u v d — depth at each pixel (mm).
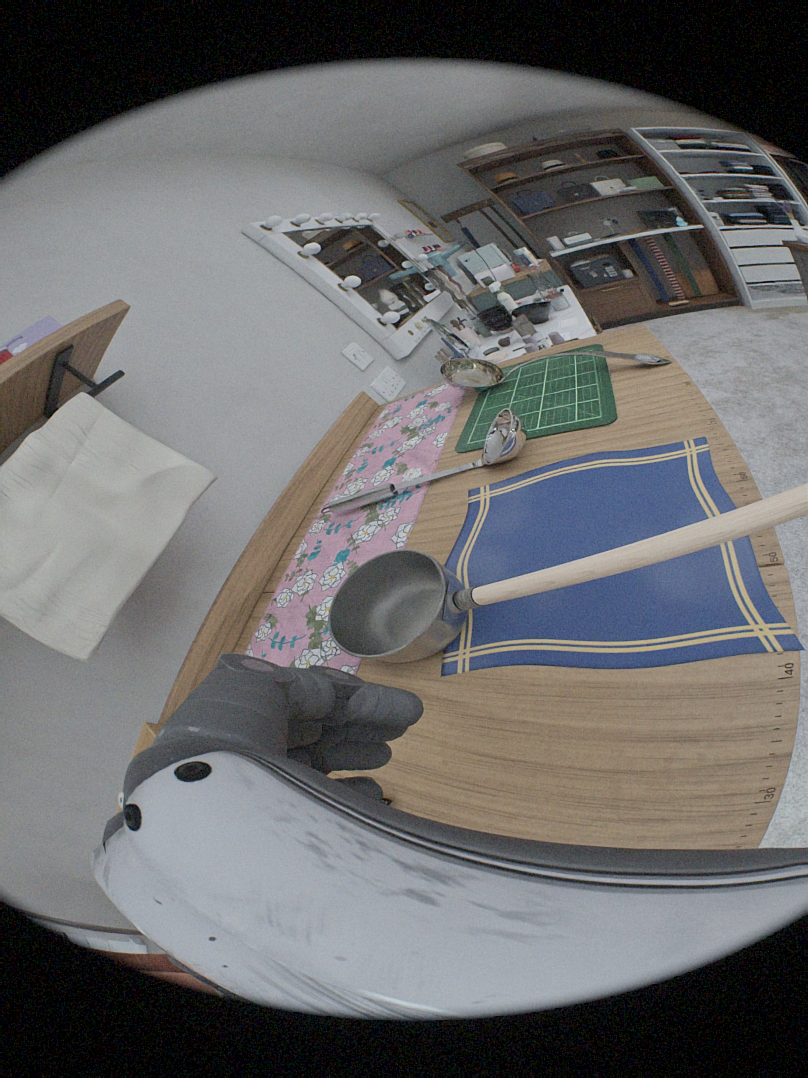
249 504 593
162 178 299
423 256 1157
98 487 276
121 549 291
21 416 262
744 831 80
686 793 127
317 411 738
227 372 575
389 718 100
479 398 579
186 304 494
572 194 1205
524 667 257
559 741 202
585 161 852
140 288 410
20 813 142
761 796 94
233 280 572
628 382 401
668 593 229
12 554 211
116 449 300
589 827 142
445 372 588
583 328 883
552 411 444
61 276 272
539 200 1358
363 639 342
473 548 368
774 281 1227
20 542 221
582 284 1973
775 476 954
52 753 249
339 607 346
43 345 192
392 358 984
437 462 514
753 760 117
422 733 260
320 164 844
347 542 503
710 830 96
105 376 398
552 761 193
